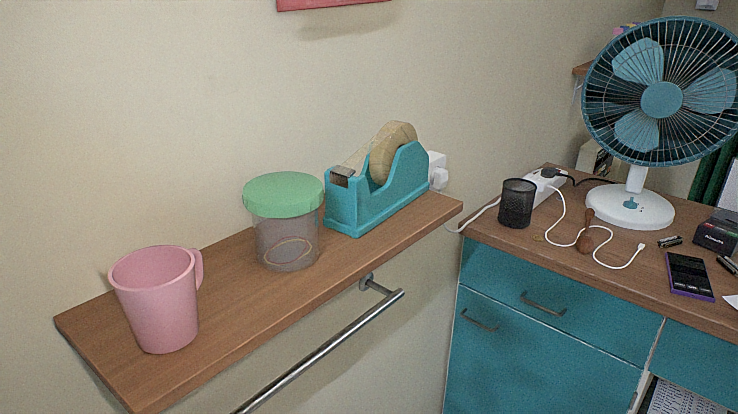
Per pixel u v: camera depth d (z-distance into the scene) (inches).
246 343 19.61
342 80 29.65
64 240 20.22
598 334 42.41
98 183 20.53
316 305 22.38
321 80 28.33
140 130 21.17
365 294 39.57
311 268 24.10
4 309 19.31
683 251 43.33
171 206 23.51
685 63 43.22
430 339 52.63
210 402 29.89
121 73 19.82
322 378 38.70
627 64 44.99
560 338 45.16
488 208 50.16
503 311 48.51
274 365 33.51
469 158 45.91
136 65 20.16
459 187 46.26
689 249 43.64
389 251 25.76
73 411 23.04
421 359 52.51
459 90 40.54
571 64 58.41
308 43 26.71
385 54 31.92
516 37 45.29
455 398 58.03
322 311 35.78
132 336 19.76
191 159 23.52
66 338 20.34
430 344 53.07
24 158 18.17
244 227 27.45
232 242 26.14
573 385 46.07
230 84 23.83
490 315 49.82
